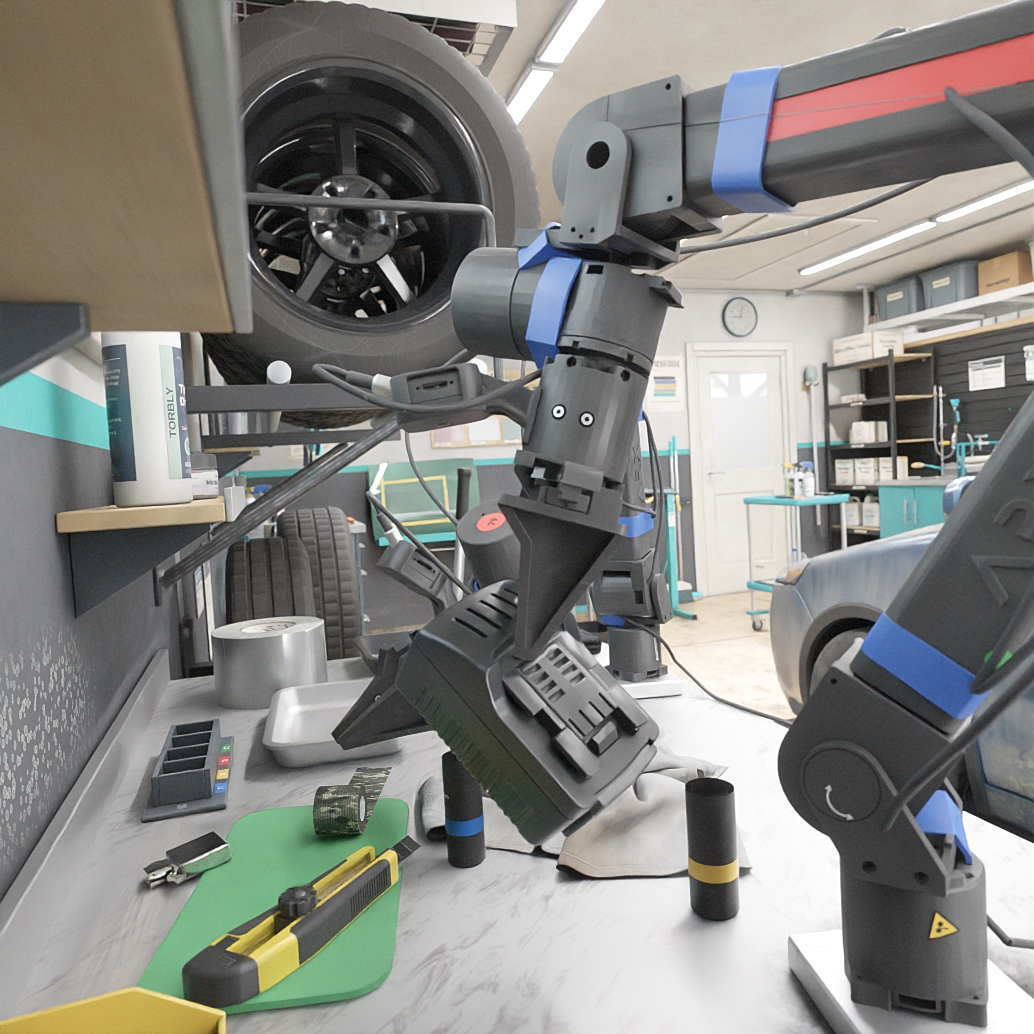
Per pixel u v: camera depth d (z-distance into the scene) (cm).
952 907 33.7
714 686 398.8
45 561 58.5
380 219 141.9
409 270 193.2
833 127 33.6
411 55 130.3
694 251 48.5
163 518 64.1
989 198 435.7
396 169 160.0
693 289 637.3
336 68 127.8
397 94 133.2
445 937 45.2
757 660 444.7
